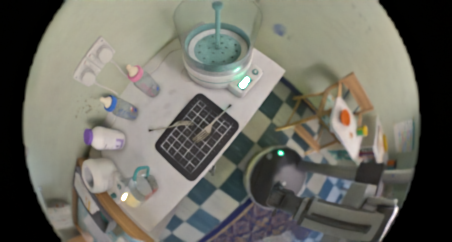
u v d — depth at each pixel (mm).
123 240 221
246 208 1134
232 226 1089
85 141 201
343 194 1130
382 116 406
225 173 1200
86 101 257
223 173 1200
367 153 562
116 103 268
